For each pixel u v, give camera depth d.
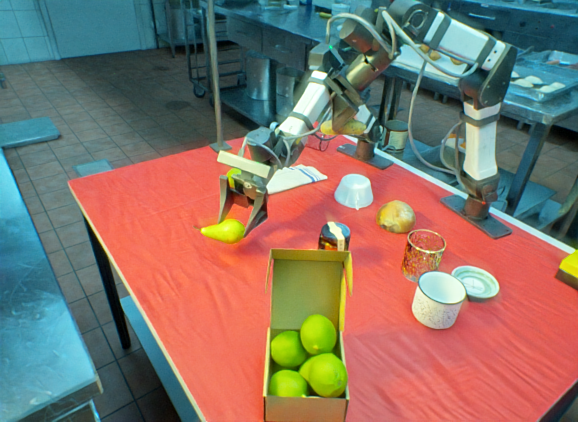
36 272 0.746
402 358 0.783
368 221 1.138
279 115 3.179
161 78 4.408
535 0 3.531
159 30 5.300
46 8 4.532
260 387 0.725
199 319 0.842
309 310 0.735
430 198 1.245
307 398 0.639
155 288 0.909
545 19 3.146
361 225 1.122
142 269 0.956
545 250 1.061
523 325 0.859
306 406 0.651
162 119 3.536
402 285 0.940
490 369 0.772
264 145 0.951
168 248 1.019
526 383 0.752
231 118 3.613
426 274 0.862
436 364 0.776
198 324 0.832
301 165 1.387
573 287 0.949
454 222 1.148
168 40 5.049
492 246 1.067
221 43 5.704
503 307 0.898
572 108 1.511
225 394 0.713
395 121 2.758
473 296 0.894
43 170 2.776
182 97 3.979
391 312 0.874
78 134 3.238
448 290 0.872
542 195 2.127
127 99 3.879
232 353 0.779
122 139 3.196
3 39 4.449
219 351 0.782
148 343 1.412
